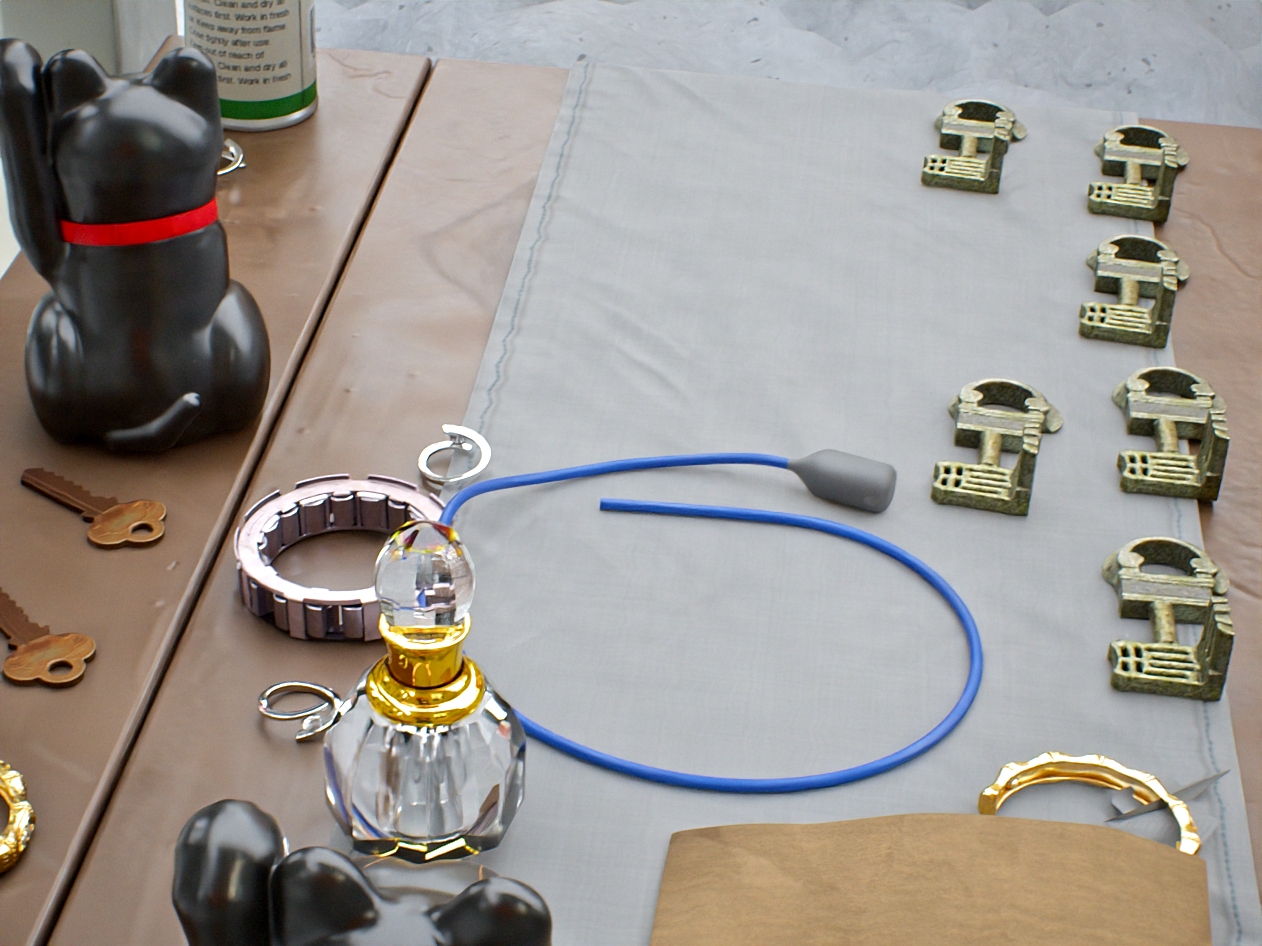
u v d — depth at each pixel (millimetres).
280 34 893
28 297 798
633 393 762
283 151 898
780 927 554
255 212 856
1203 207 892
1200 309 827
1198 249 864
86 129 678
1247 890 582
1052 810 603
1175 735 631
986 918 547
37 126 680
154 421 712
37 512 695
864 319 808
